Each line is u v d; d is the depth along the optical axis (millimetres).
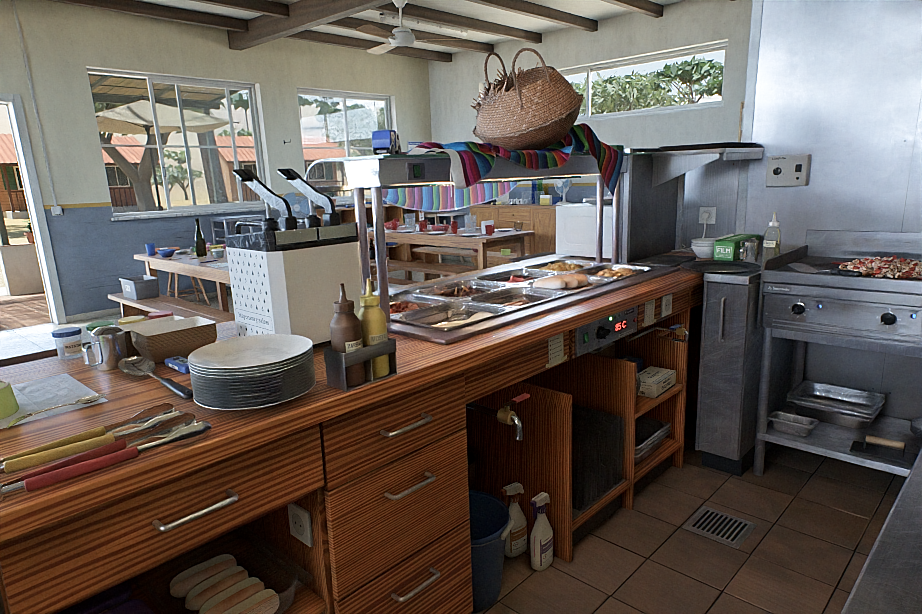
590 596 1977
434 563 1588
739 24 6195
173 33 6556
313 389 1317
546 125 2009
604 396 2433
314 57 7782
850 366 2874
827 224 2827
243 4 5761
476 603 1905
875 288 2234
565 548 2141
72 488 932
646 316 2330
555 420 2061
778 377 2894
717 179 3102
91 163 6160
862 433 2621
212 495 1114
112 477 968
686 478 2691
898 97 2572
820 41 2717
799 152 2848
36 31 5725
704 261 2735
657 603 1938
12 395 1249
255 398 1200
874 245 2701
